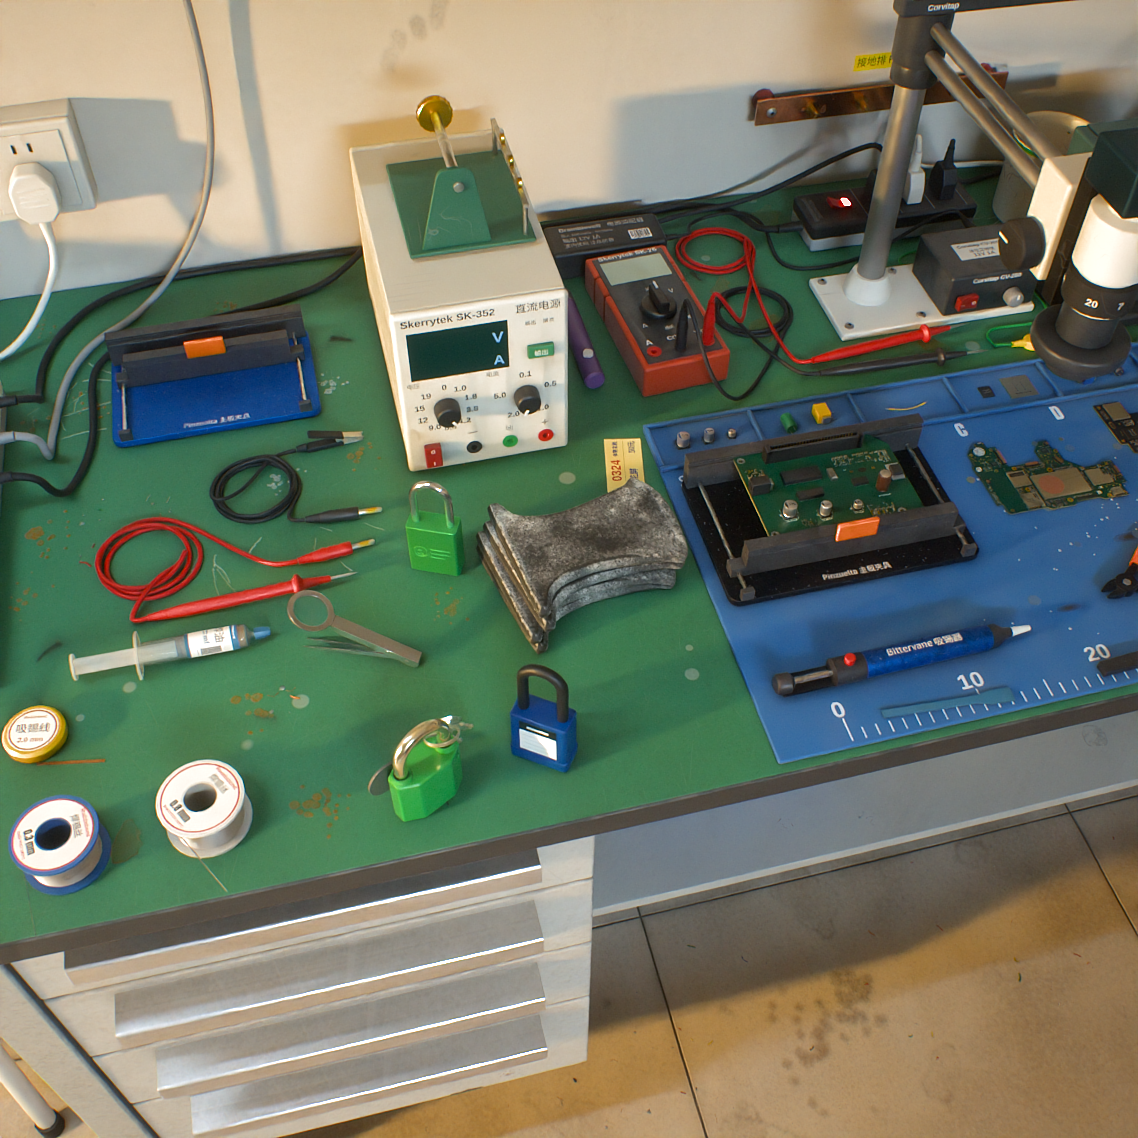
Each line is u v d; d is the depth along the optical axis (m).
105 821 0.801
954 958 1.539
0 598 0.918
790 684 0.853
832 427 1.038
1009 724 0.858
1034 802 1.479
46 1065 0.977
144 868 0.781
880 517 0.924
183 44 1.016
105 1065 1.010
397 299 0.893
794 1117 1.416
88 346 1.088
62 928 0.754
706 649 0.895
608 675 0.880
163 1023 0.906
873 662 0.862
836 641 0.896
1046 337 0.827
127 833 0.796
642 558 0.903
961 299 1.106
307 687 0.870
